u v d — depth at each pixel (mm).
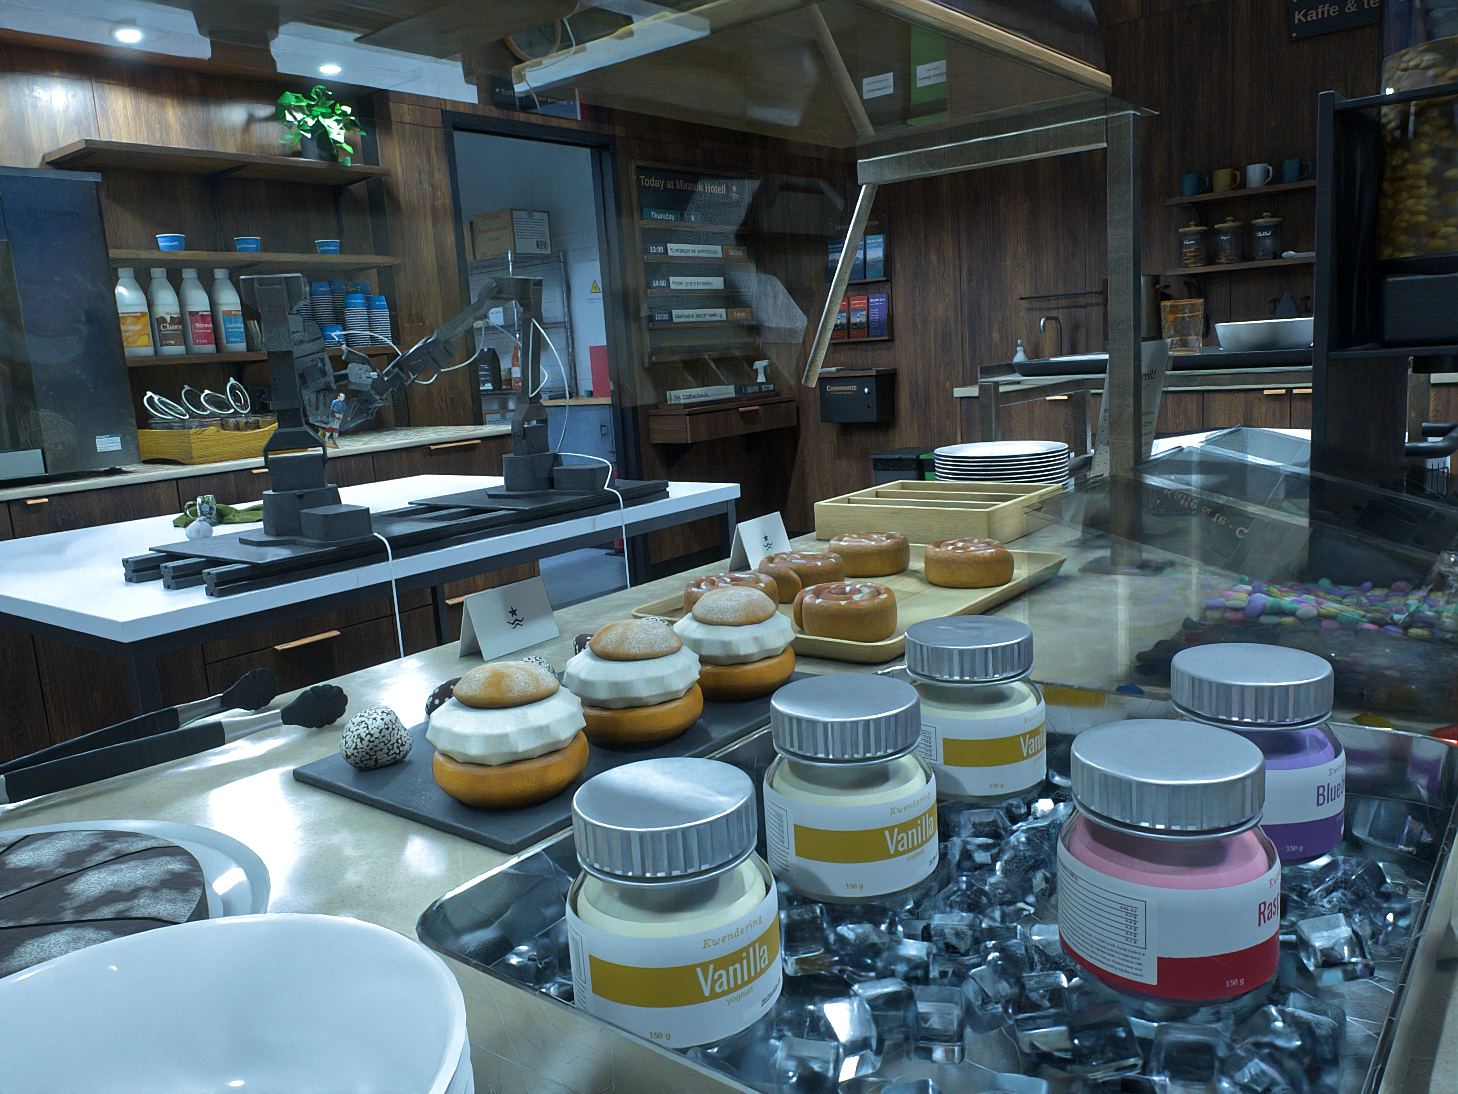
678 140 5505
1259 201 4470
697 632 731
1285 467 2059
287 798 638
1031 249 5085
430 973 249
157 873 486
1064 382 1907
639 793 344
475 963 326
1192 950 327
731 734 676
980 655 478
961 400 4779
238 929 277
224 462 3056
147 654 1601
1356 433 1056
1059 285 5034
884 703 412
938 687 524
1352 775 465
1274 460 2119
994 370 1726
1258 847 345
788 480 6168
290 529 1897
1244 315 4579
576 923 334
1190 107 4567
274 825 600
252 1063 272
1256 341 1486
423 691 830
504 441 3798
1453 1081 342
